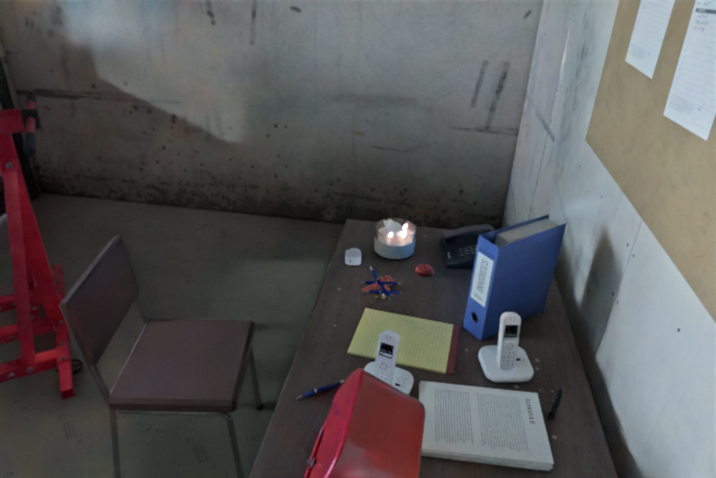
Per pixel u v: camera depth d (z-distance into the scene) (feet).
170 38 10.629
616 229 4.720
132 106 11.496
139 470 6.264
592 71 5.930
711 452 2.881
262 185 11.938
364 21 9.891
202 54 10.687
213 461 6.423
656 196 3.732
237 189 12.092
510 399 4.226
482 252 4.660
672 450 3.304
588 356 5.092
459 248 6.260
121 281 5.729
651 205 3.800
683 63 3.501
